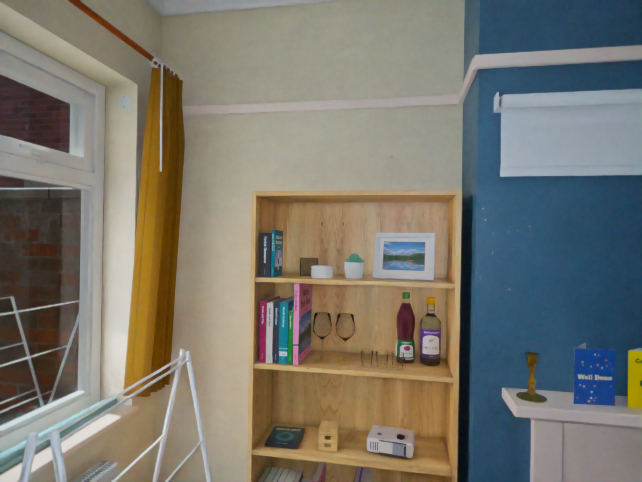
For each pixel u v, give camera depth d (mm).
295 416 1922
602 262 1387
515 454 1432
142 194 1855
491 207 1451
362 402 1868
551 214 1416
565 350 1406
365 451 1683
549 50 1420
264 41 1999
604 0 1391
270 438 1752
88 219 1873
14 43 1486
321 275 1686
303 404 1916
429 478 1814
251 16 2011
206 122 2049
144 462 2018
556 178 1414
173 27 2083
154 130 1856
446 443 1733
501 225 1445
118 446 1829
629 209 1374
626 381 1373
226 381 2023
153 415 2086
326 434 1684
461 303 1782
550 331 1415
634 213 1371
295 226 1927
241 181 2015
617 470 1353
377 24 1903
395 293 1845
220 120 2036
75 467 1586
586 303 1395
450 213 1727
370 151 1906
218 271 2034
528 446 1425
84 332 1873
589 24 1399
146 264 1852
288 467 1927
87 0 1608
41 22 1406
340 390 1886
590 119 1382
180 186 1990
